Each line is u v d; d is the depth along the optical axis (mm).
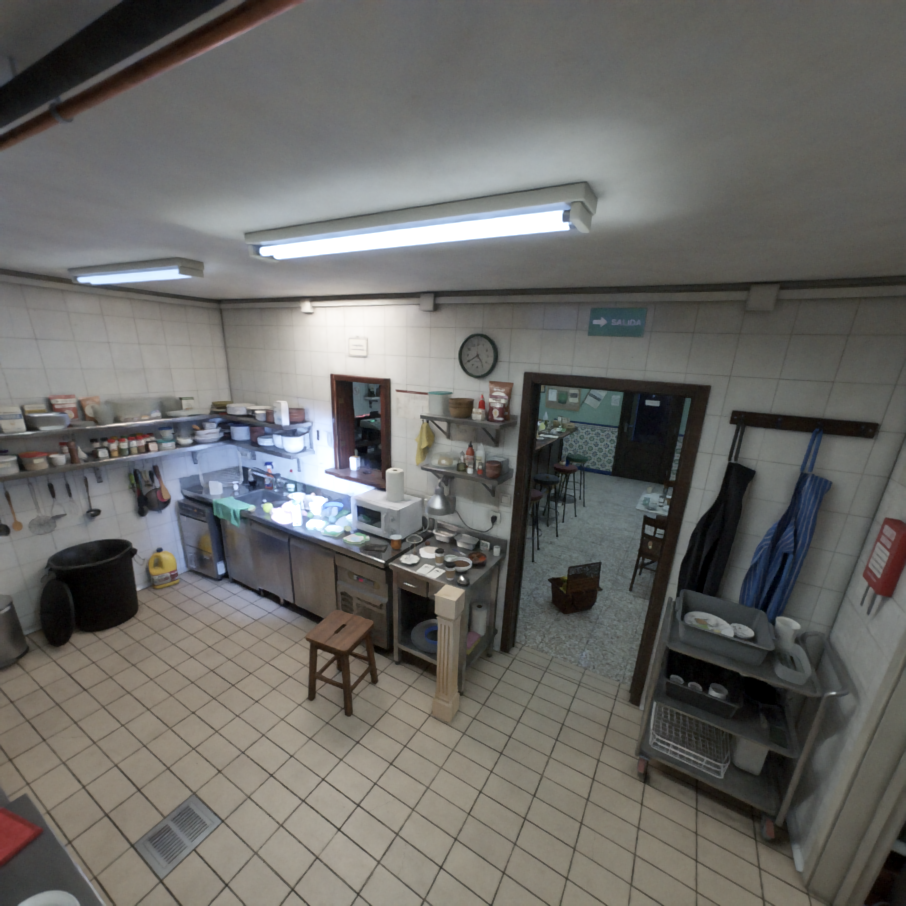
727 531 2157
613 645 3321
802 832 1979
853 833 1678
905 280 1690
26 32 557
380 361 3129
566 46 524
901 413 1785
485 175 904
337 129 744
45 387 2995
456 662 2526
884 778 1578
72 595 3061
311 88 633
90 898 1051
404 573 2699
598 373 2370
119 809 2014
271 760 2269
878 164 794
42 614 2964
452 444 2986
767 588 2125
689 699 2104
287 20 508
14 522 2952
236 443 3903
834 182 871
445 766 2281
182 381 3763
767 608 2220
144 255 1971
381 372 3149
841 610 2034
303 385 3613
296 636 3255
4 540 2966
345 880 1777
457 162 848
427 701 2708
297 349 3543
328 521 3355
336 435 3530
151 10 434
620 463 8040
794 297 1846
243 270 2237
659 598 2489
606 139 733
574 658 3159
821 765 1919
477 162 844
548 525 5595
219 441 3907
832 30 489
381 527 3077
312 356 3473
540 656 3168
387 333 3035
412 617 3225
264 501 3521
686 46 518
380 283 2492
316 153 840
